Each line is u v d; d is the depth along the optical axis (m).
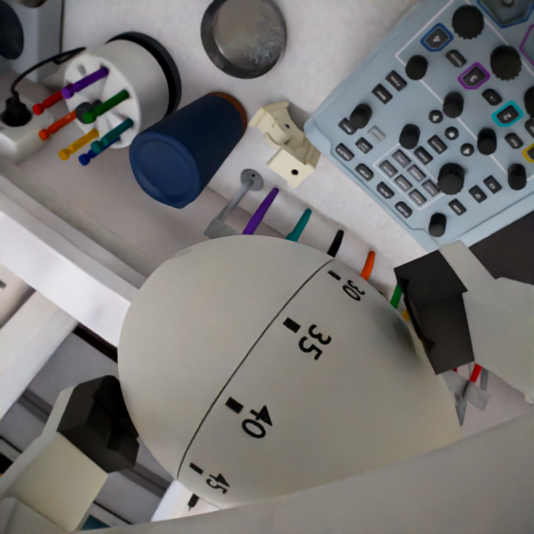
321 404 0.069
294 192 0.515
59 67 0.520
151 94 0.430
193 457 0.072
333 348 0.073
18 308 2.000
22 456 0.078
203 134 0.391
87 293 0.441
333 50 0.378
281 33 0.364
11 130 0.440
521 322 0.057
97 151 0.399
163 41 0.438
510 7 0.195
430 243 0.336
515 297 0.059
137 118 0.428
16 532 0.062
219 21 0.395
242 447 0.069
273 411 0.068
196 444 0.071
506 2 0.196
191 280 0.082
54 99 0.409
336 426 0.068
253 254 0.086
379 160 0.308
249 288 0.078
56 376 3.316
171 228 0.508
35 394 3.145
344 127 0.299
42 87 0.552
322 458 0.068
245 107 0.460
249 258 0.085
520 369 0.063
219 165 0.423
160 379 0.075
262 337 0.072
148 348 0.079
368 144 0.301
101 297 0.432
